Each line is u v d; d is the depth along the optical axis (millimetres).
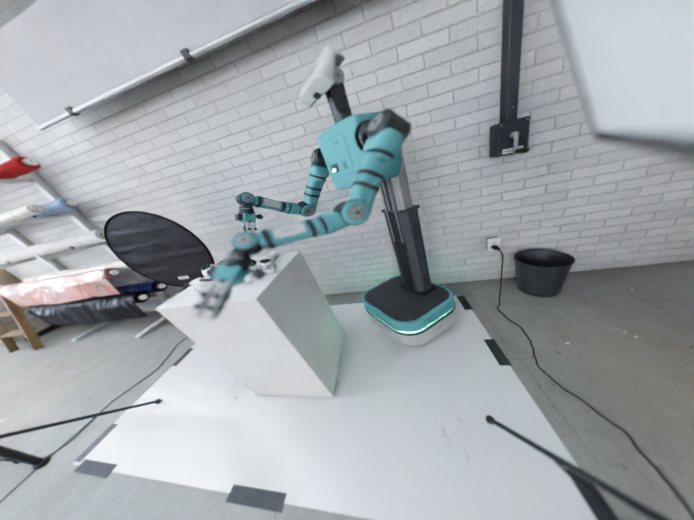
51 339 2261
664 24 102
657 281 1166
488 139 1051
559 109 952
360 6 856
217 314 470
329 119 1094
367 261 1578
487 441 705
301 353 791
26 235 1930
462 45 879
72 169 1470
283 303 762
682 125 115
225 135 1207
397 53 919
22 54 986
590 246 1287
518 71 860
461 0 812
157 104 1163
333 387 974
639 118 159
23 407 1369
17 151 1448
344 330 1363
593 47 195
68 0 856
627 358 843
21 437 1151
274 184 1334
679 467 569
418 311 1068
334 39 921
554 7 792
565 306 1148
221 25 836
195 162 1322
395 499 630
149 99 1154
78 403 1292
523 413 753
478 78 930
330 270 1677
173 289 2093
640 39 124
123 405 1198
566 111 953
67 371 1637
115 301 1703
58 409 1283
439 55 905
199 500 731
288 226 554
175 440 944
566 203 1169
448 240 1392
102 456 951
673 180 1044
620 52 151
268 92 1063
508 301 1278
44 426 874
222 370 1277
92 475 885
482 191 1192
